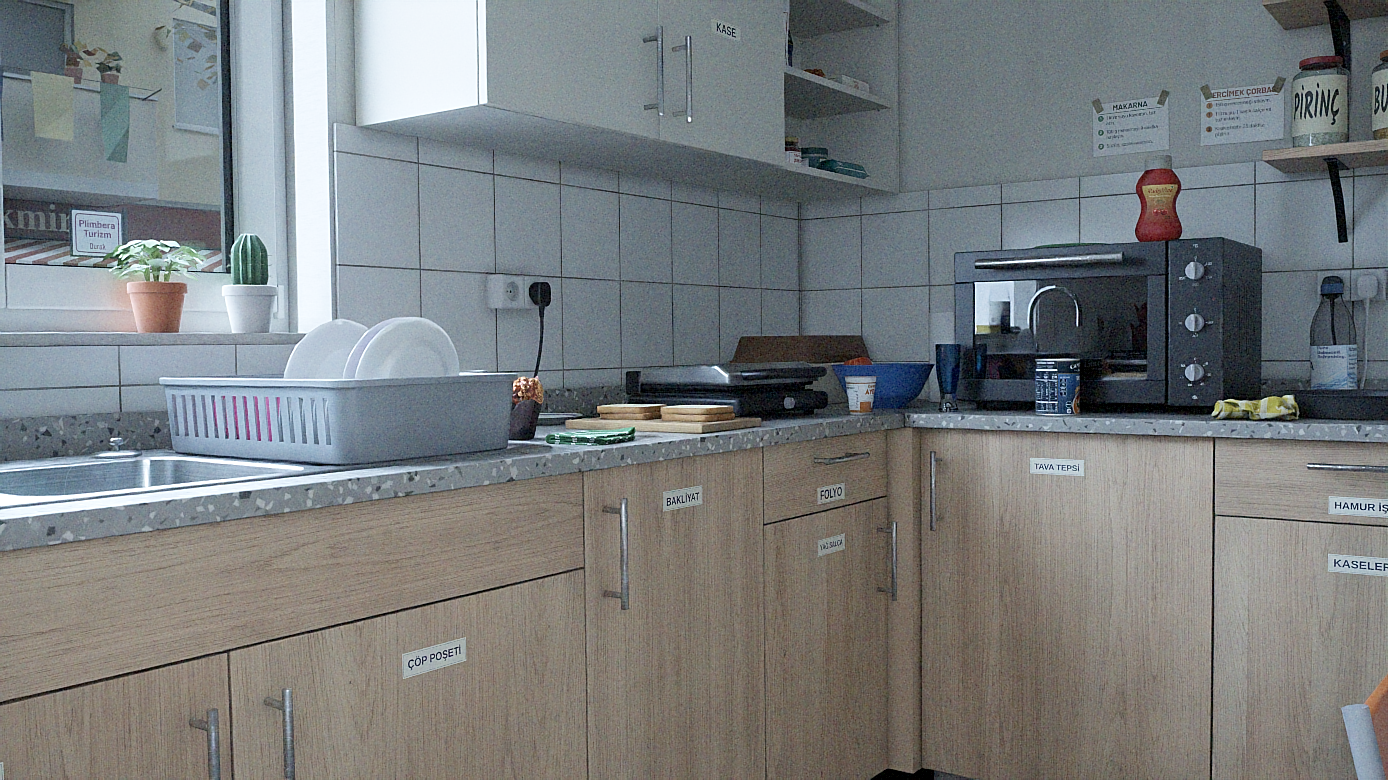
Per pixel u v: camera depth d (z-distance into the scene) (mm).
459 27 2012
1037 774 2488
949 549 2584
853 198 3325
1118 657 2381
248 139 2114
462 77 2012
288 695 1343
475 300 2412
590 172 2690
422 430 1633
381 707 1505
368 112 2155
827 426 2323
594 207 2702
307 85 2158
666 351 2926
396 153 2244
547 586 1749
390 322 1676
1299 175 2671
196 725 1283
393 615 1519
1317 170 2641
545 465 1683
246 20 2107
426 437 1640
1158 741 2341
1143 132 2872
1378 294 2552
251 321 2036
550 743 1758
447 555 1592
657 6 2354
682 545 2015
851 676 2501
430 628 1569
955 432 2566
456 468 1548
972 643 2561
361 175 2180
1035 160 3031
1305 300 2674
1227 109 2760
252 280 2040
